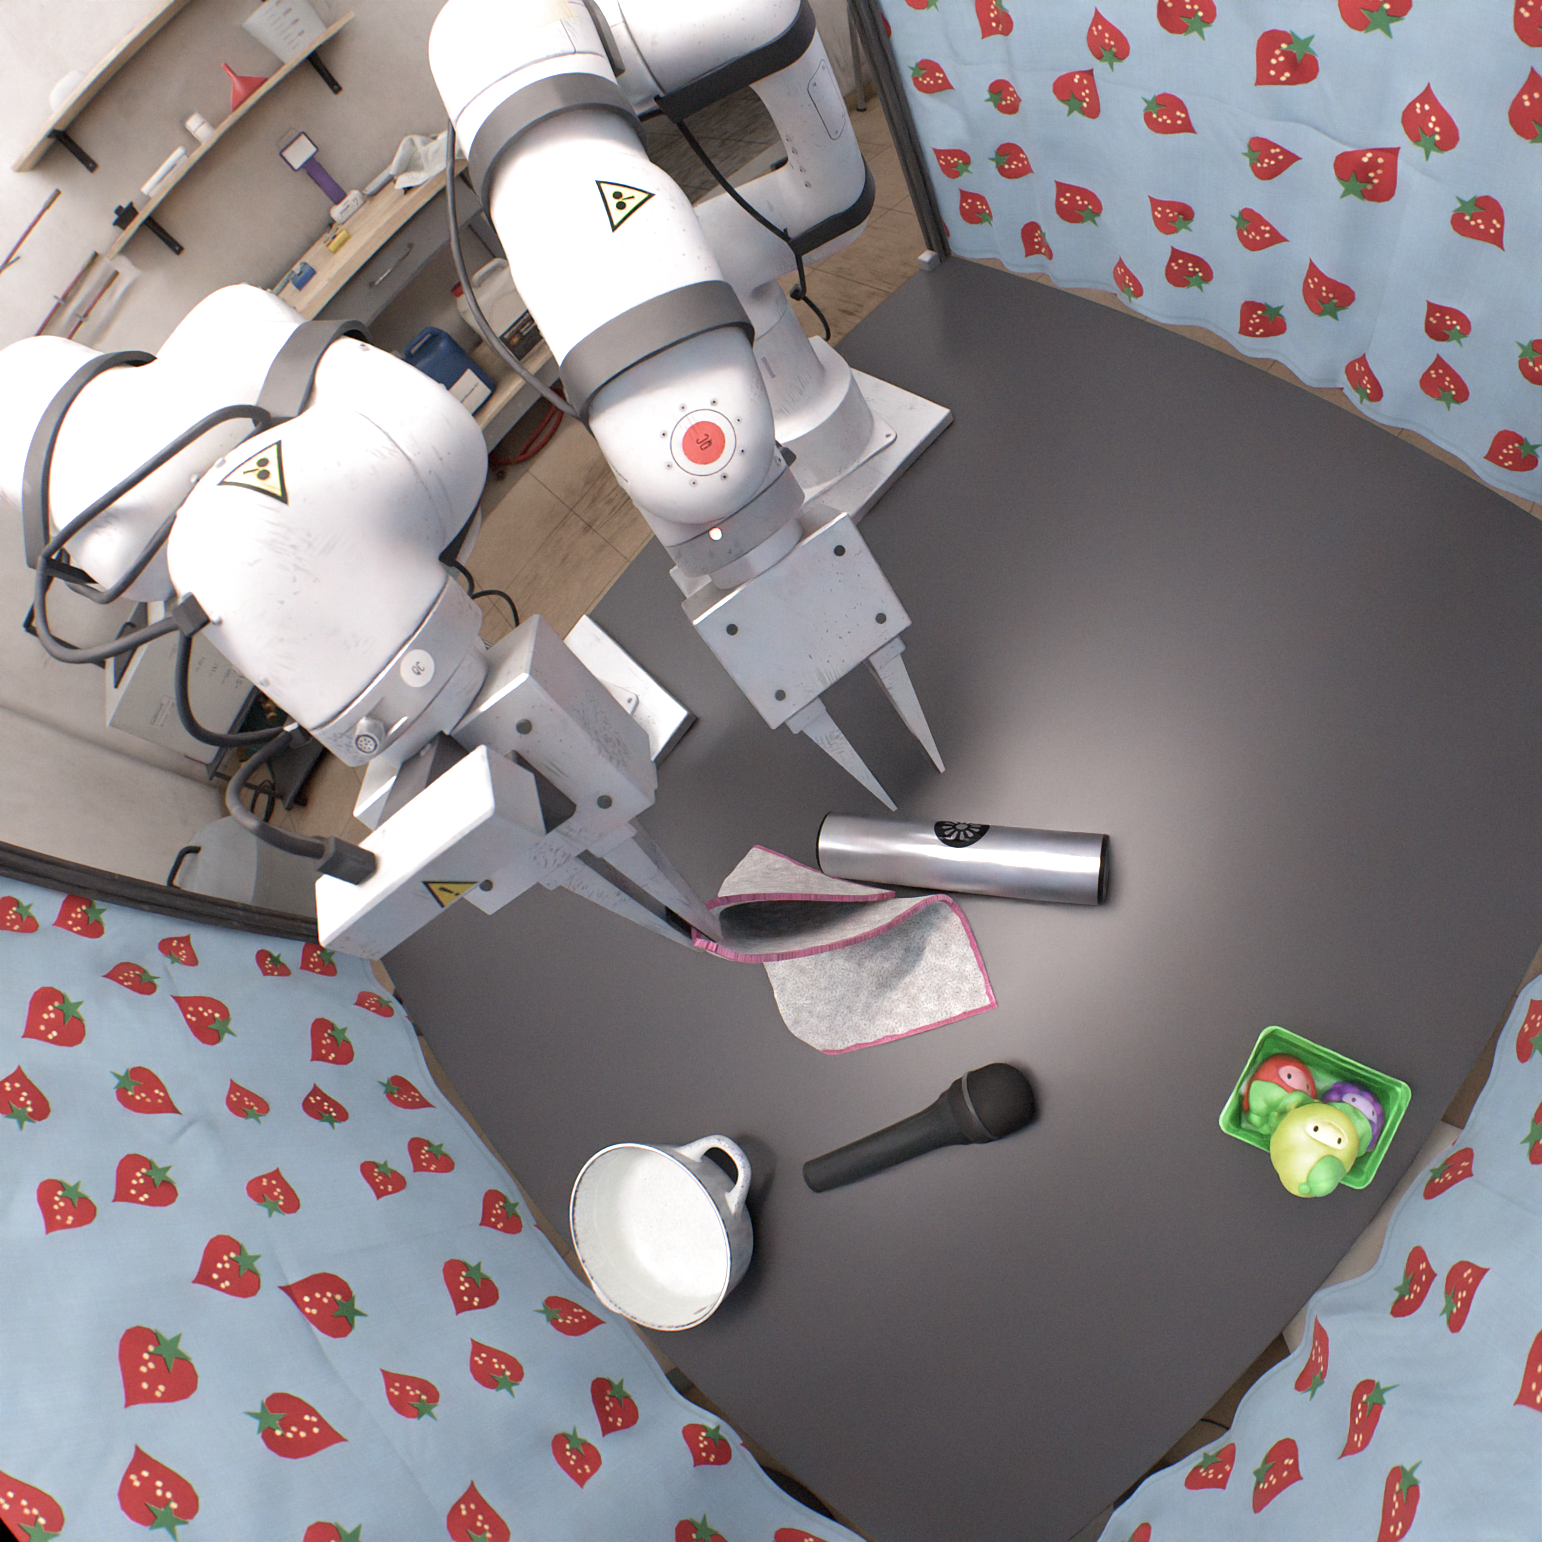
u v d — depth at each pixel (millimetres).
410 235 1173
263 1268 259
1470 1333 268
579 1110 543
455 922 623
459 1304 372
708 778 622
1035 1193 475
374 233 1070
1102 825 554
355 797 1621
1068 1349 430
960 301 767
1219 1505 312
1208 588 602
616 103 226
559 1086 552
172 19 538
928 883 525
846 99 2259
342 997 538
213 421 145
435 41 180
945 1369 436
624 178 216
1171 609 601
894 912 501
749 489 299
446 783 182
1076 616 613
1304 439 635
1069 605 617
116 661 1093
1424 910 492
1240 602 593
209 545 134
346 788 1639
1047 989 522
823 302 1865
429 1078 570
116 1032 278
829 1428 427
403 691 193
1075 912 537
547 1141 537
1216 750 558
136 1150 236
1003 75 532
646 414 257
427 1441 247
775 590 375
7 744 896
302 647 164
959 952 537
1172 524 627
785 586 377
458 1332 349
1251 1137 423
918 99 598
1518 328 450
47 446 116
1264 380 665
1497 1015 457
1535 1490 156
